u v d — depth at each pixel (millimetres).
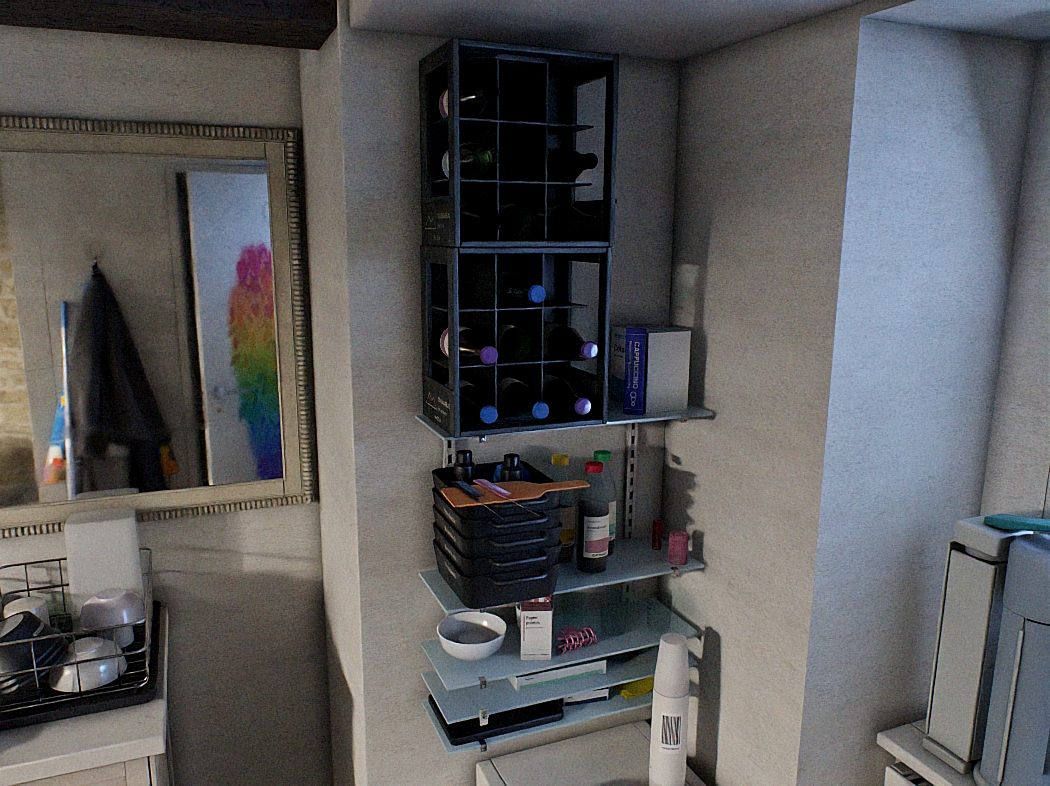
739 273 1544
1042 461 1430
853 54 1248
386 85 1452
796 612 1463
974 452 1514
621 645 1666
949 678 1429
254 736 2103
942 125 1333
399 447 1591
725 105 1545
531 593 1512
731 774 1685
